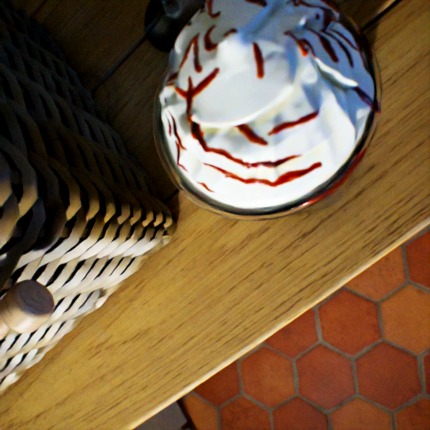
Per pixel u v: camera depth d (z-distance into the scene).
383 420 0.950
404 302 0.959
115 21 0.362
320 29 0.132
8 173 0.159
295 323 1.056
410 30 0.262
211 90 0.130
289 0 0.136
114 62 0.358
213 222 0.305
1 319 0.174
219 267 0.299
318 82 0.124
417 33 0.260
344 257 0.266
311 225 0.276
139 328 0.321
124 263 0.295
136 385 0.317
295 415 1.032
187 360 0.302
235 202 0.158
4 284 0.195
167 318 0.312
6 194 0.157
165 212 0.304
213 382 1.129
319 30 0.132
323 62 0.123
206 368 0.296
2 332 0.181
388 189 0.259
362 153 0.142
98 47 0.367
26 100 0.243
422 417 0.919
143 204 0.276
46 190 0.187
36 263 0.207
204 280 0.303
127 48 0.353
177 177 0.172
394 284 0.972
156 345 0.314
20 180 0.171
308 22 0.128
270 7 0.127
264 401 1.067
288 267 0.279
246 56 0.122
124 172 0.291
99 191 0.232
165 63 0.336
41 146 0.203
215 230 0.303
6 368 0.320
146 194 0.304
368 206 0.263
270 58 0.122
